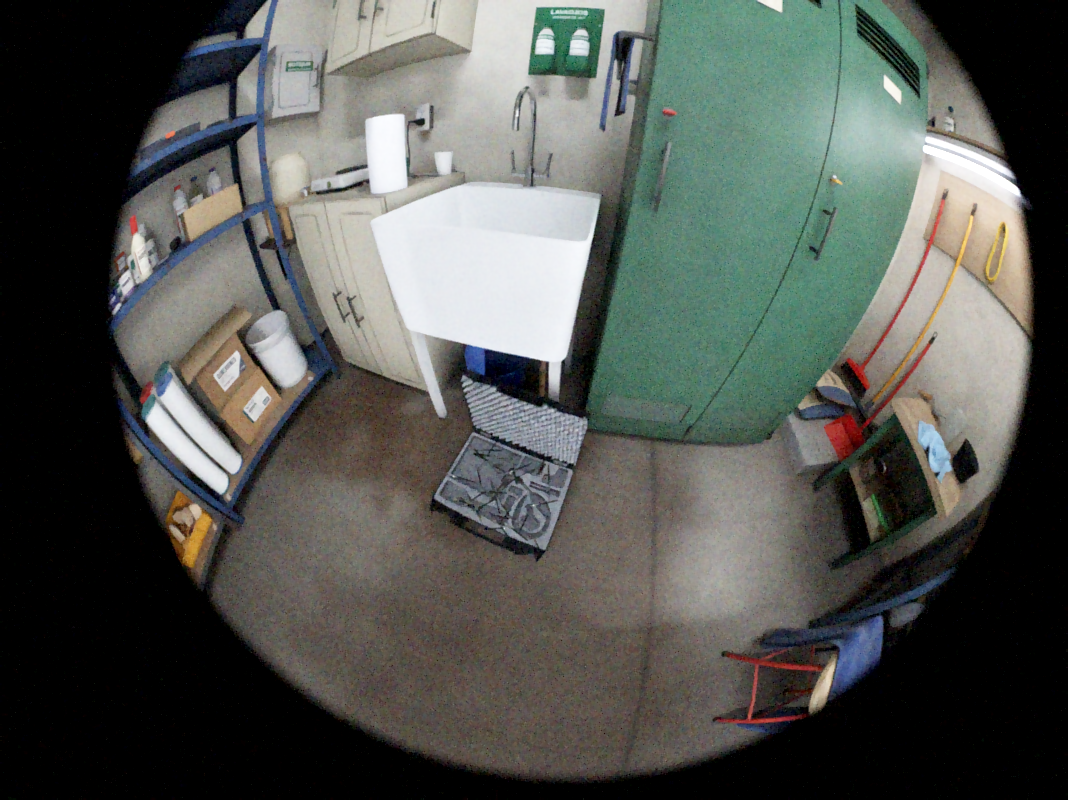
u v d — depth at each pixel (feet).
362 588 1.310
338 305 2.604
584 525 2.504
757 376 2.442
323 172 3.379
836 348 2.070
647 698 0.700
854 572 1.173
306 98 2.081
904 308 2.347
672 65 1.165
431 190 2.633
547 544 2.193
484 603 1.621
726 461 3.224
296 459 2.183
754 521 2.408
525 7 1.924
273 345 2.300
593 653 1.253
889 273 2.745
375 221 1.790
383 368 3.367
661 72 1.208
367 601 1.209
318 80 2.047
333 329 3.130
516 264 1.752
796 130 1.180
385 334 2.905
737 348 2.280
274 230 1.965
